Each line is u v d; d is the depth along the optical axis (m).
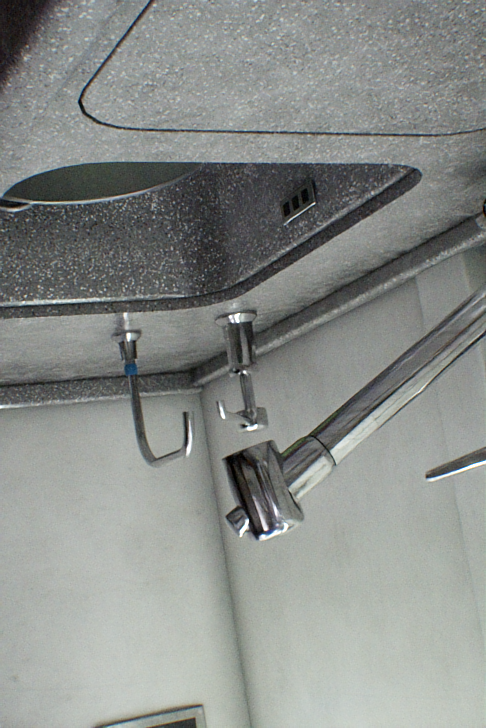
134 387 1.338
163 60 0.666
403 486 1.252
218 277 1.271
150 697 1.558
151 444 1.635
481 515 1.124
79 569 1.556
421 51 0.710
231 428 1.599
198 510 1.643
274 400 1.488
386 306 1.258
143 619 1.577
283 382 1.465
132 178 1.213
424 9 0.655
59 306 1.224
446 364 0.873
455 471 0.906
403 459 1.249
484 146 0.902
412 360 0.867
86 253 1.238
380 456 1.287
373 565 1.313
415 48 0.705
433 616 1.220
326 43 0.678
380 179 1.004
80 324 1.272
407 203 1.019
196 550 1.630
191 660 1.593
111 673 1.544
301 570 1.456
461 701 1.187
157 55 0.658
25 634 1.508
